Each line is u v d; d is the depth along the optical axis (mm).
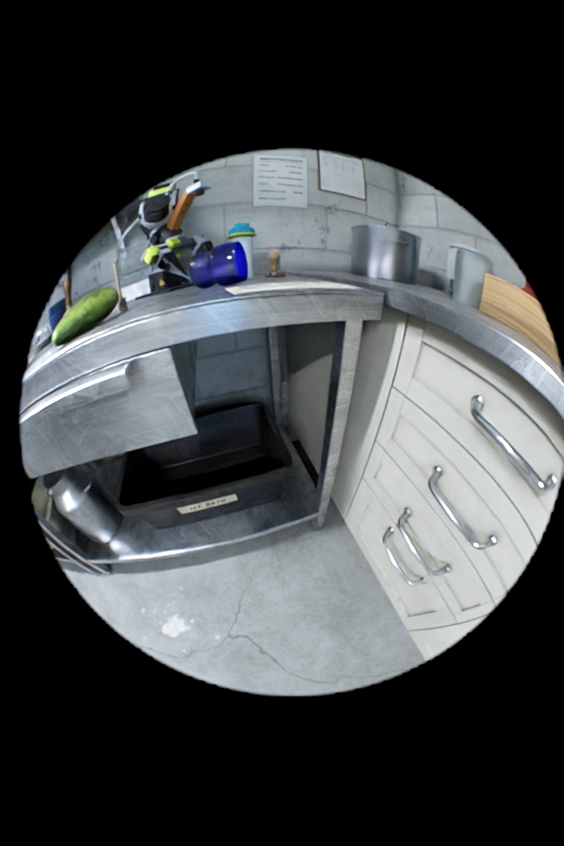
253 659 455
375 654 446
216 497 634
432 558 356
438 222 500
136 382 244
